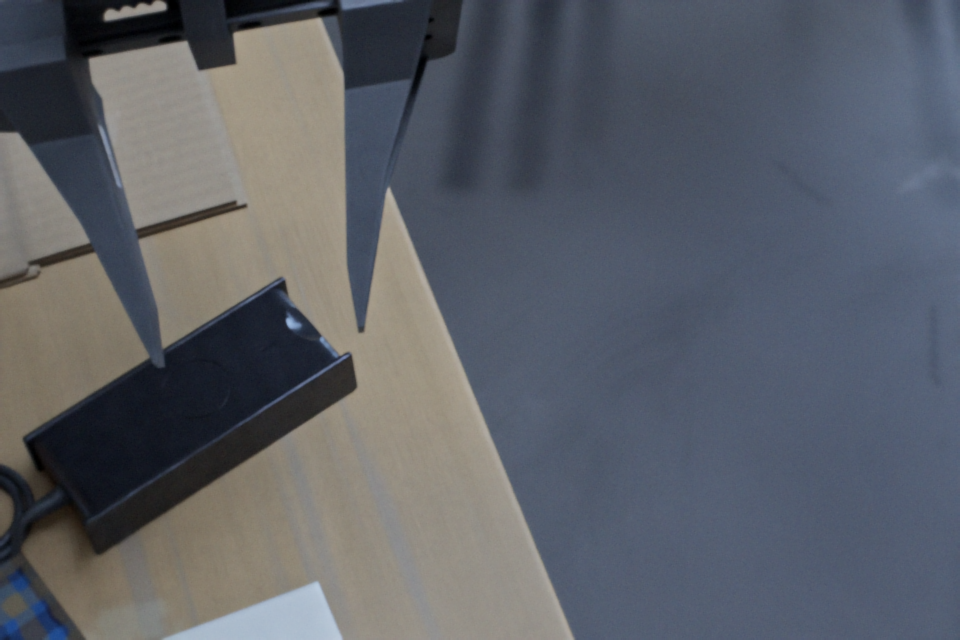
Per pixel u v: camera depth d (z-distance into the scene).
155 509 0.640
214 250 0.718
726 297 1.802
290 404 0.652
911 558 1.619
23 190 0.731
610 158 1.916
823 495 1.663
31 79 0.400
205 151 0.739
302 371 0.653
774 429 1.708
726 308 1.794
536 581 0.625
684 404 1.729
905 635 1.573
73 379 0.683
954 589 1.597
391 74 0.416
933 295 1.794
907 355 1.752
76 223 0.719
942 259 1.820
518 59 2.007
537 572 0.627
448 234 1.863
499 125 1.949
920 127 1.928
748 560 1.626
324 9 0.438
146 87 0.763
